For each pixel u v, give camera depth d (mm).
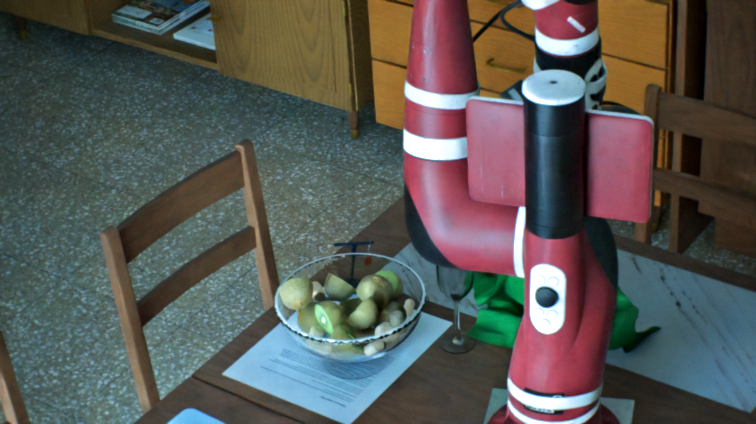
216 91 5091
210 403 2621
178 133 4890
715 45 3875
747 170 3992
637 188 2213
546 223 2224
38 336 4090
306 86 4692
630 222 4351
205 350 4004
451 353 2690
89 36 5470
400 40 4399
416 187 2369
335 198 4539
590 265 2312
